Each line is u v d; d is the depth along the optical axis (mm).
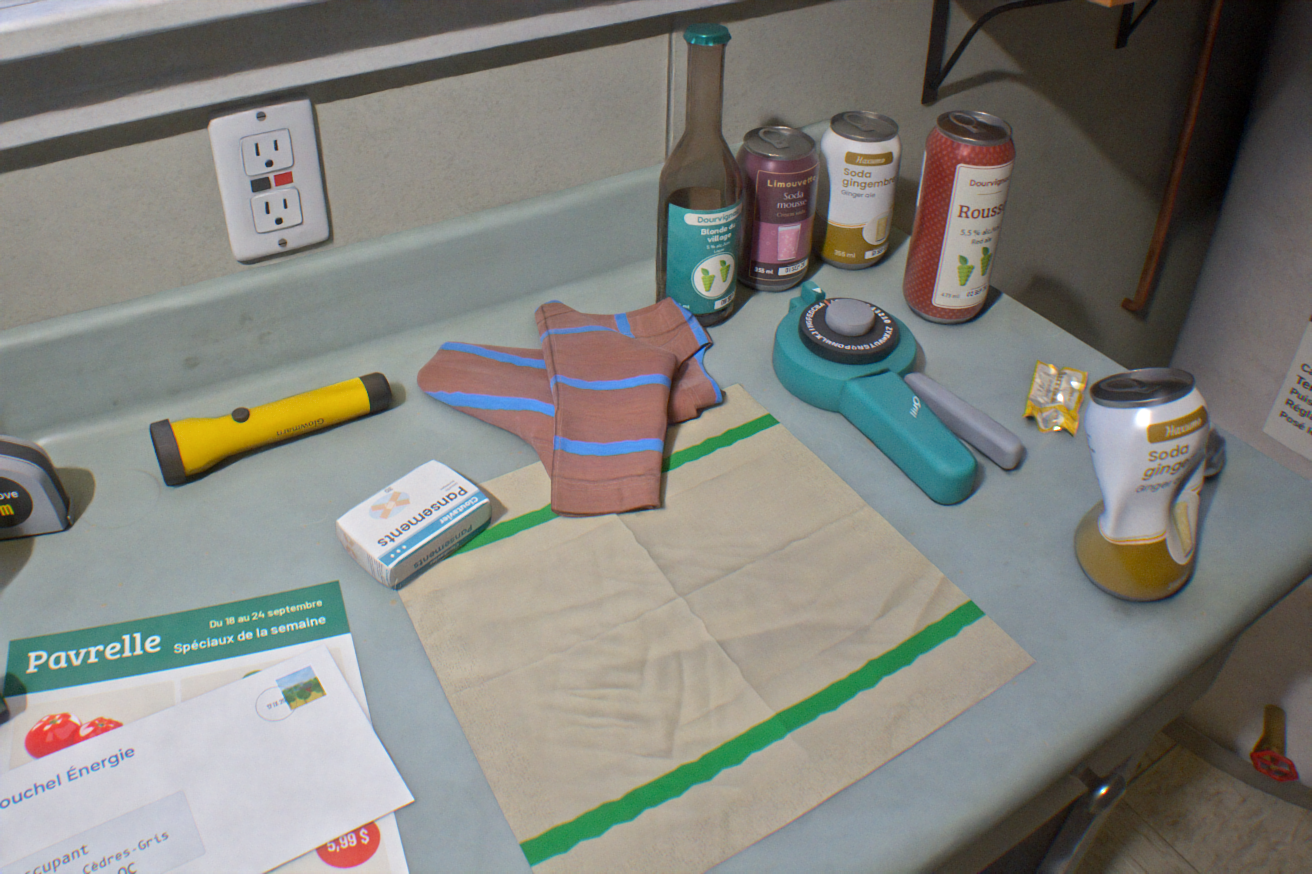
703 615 483
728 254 698
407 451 618
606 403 613
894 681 434
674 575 510
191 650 475
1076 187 1094
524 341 722
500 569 523
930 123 922
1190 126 1126
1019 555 497
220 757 414
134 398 650
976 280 678
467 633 483
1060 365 646
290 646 478
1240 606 447
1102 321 1266
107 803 389
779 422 620
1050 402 607
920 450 548
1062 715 403
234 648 477
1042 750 389
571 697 444
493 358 677
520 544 540
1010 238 1067
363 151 675
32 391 615
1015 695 418
